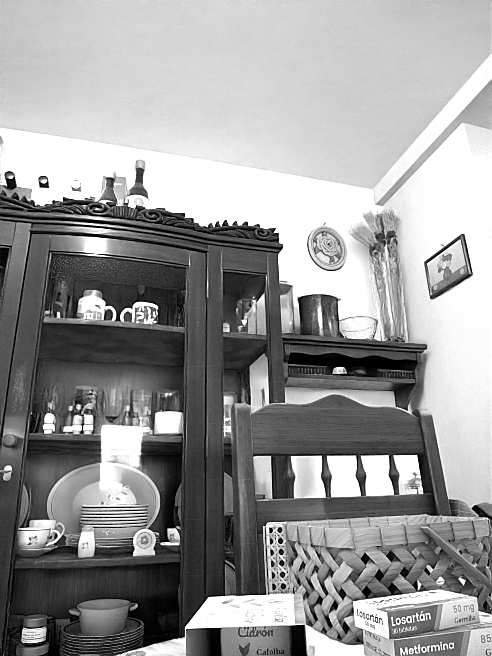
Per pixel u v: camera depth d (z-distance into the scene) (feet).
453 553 1.856
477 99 5.273
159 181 6.287
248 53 5.000
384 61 5.119
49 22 4.573
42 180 4.642
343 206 7.050
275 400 4.320
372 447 2.930
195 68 5.164
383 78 5.338
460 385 5.354
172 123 5.938
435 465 2.981
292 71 5.232
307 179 7.026
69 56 4.956
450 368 5.538
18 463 3.535
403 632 1.433
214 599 1.670
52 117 5.767
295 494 5.409
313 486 5.500
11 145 5.851
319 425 2.885
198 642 1.463
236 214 6.458
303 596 2.006
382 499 2.812
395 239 6.494
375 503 2.789
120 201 5.255
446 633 1.447
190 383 4.124
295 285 6.346
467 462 5.146
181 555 3.652
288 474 2.718
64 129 5.967
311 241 6.604
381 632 1.443
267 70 5.213
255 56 5.037
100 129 5.993
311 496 5.454
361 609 1.549
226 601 1.629
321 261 6.576
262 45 4.910
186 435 3.963
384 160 6.693
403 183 6.740
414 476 5.482
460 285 5.478
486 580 1.859
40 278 4.055
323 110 5.789
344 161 6.702
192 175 6.468
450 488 5.367
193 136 6.167
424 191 6.268
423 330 6.086
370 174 6.987
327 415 2.927
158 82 5.329
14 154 5.822
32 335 3.879
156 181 6.273
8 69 5.072
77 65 5.069
